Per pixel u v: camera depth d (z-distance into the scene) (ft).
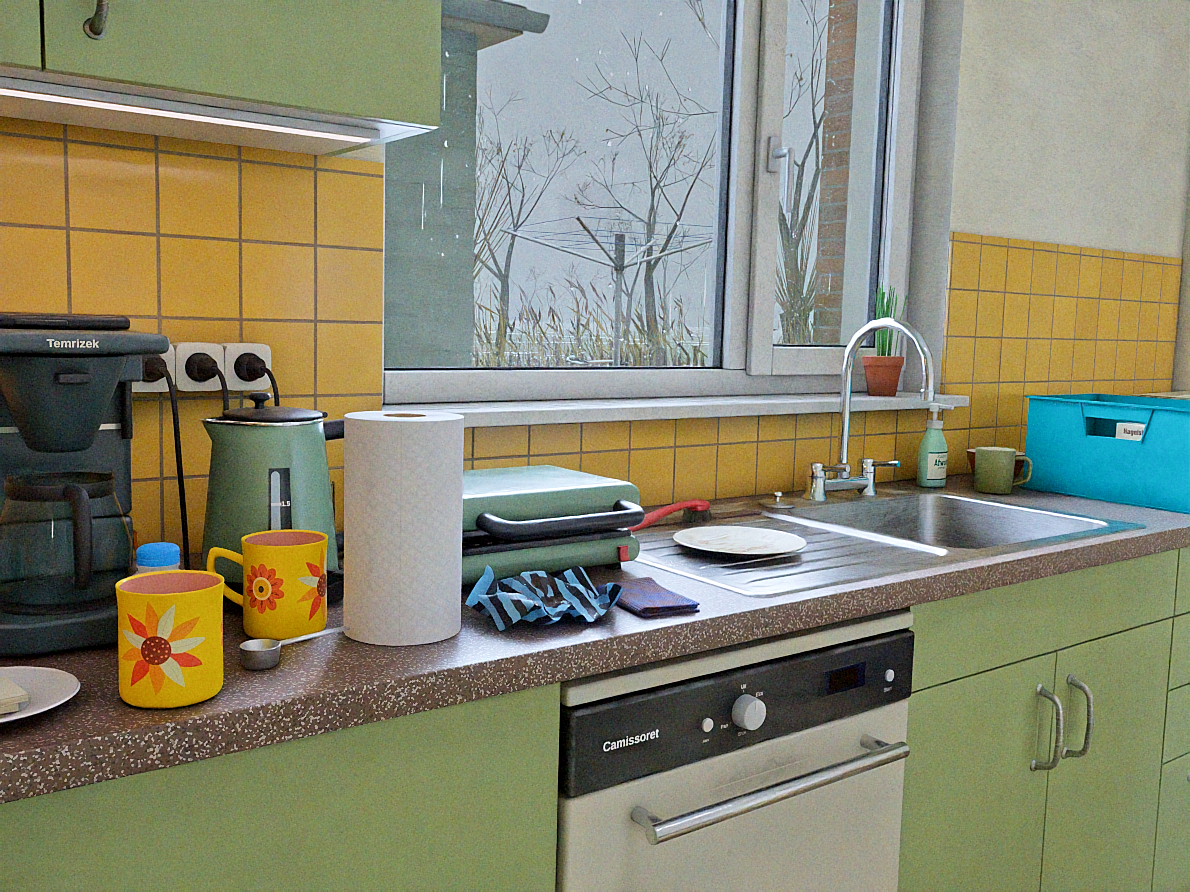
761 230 7.215
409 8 4.113
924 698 5.163
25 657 3.394
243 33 3.753
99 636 3.471
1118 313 9.547
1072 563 5.605
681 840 4.220
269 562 3.579
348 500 3.645
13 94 3.604
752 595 4.399
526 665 3.575
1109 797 6.369
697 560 5.109
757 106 7.159
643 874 4.115
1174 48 9.717
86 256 4.499
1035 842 5.912
